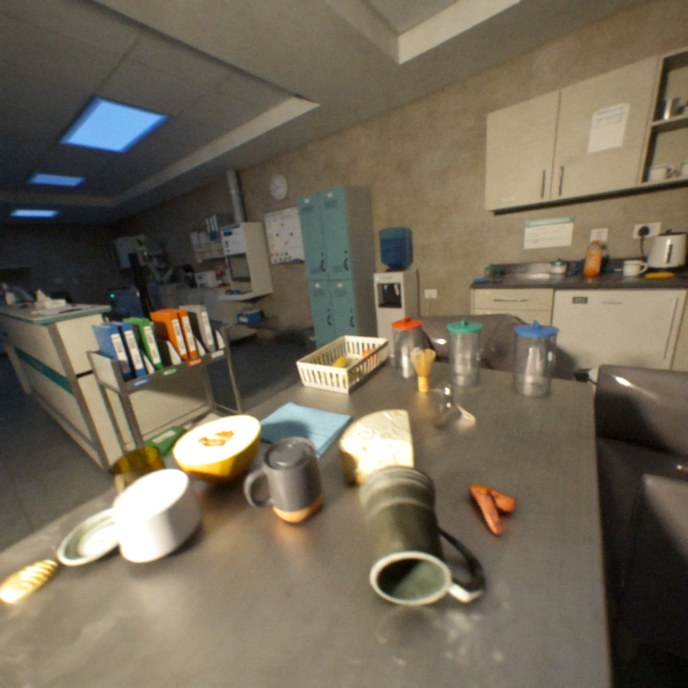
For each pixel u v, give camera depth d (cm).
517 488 50.0
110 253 714.4
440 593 34.9
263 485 57.3
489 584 37.1
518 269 250.5
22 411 322.0
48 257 644.8
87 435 190.6
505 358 162.0
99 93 231.2
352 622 34.9
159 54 196.1
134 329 165.0
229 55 179.7
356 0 167.3
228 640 34.8
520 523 44.1
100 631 37.4
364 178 310.0
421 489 40.8
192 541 47.4
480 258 267.1
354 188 290.3
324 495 53.3
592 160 185.2
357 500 51.4
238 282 451.9
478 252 266.7
